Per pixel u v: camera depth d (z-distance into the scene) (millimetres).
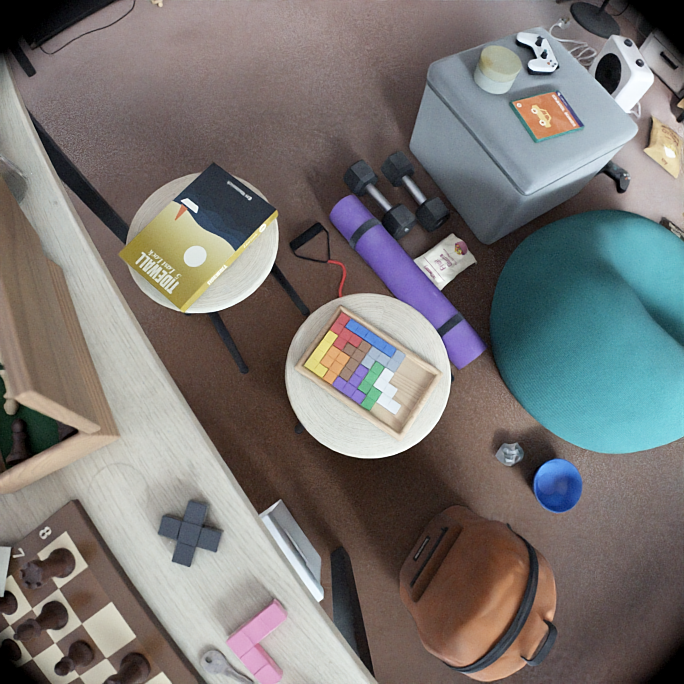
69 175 812
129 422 383
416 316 725
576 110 982
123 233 1078
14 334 206
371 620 1016
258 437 1112
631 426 816
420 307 1116
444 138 1132
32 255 307
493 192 1075
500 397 1163
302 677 337
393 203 1293
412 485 1098
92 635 325
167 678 320
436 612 733
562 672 991
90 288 412
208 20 1466
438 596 769
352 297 728
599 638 1014
